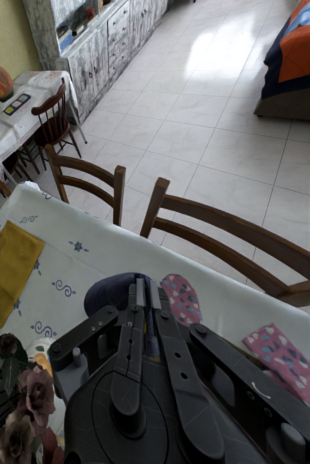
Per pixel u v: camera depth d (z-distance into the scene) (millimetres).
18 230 686
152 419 66
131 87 2225
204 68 1925
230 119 1472
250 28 2009
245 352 342
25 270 584
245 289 386
